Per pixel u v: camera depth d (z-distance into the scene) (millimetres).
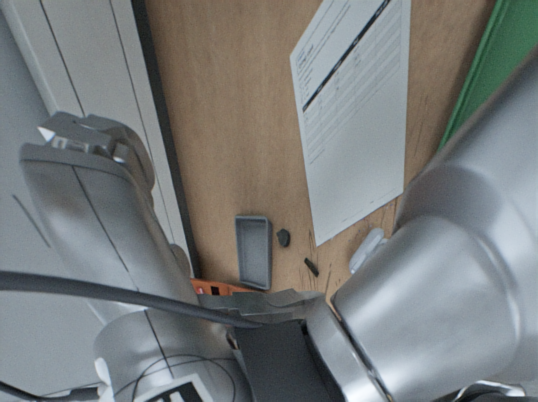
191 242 442
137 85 264
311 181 255
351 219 252
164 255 61
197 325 54
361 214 244
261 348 52
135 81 261
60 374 350
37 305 296
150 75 293
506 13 138
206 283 347
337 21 180
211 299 83
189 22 242
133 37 246
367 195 231
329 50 192
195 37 246
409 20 160
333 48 190
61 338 332
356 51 183
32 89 226
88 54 225
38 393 337
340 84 199
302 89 216
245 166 293
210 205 363
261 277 380
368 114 199
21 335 295
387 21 166
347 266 285
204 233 407
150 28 276
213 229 388
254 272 383
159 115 318
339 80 198
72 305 327
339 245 276
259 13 205
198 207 381
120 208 55
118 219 54
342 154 225
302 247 307
